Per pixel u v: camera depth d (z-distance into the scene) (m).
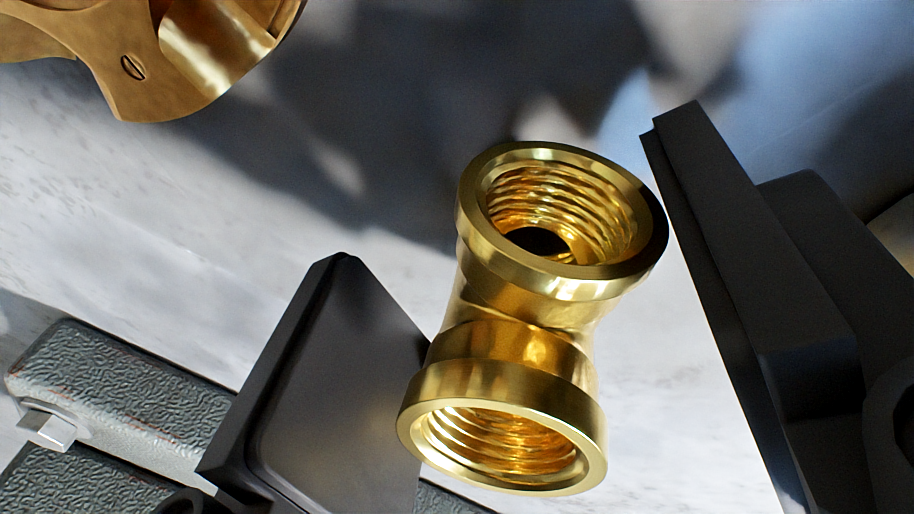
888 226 0.073
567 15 0.068
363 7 0.073
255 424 0.057
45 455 0.182
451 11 0.071
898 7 0.058
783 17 0.062
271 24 0.064
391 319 0.085
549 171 0.070
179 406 0.177
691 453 0.142
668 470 0.152
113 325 0.175
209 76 0.062
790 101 0.068
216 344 0.166
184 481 0.195
